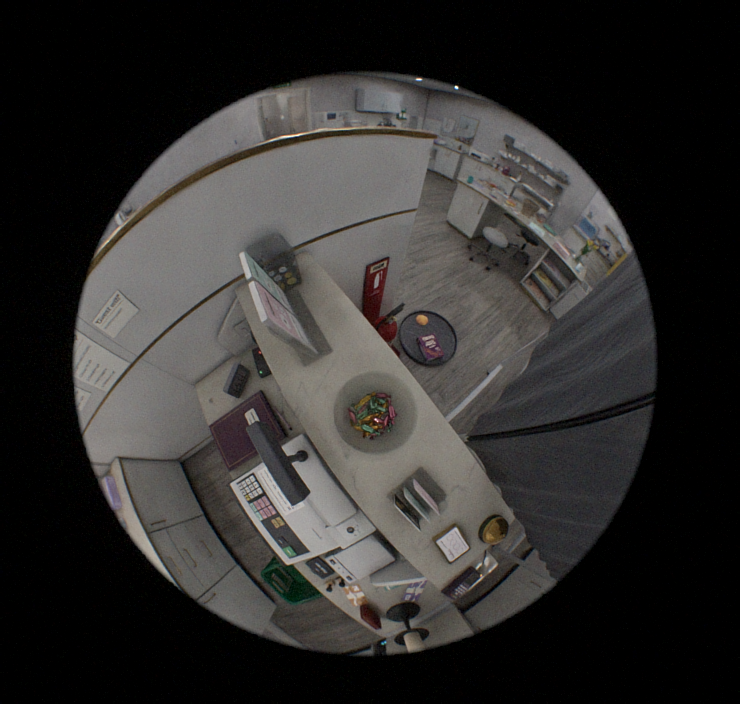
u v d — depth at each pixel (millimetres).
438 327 1810
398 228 806
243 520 1135
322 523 474
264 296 329
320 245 662
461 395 1599
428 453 430
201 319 563
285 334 355
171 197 217
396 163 486
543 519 382
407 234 875
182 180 203
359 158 420
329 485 476
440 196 2957
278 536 470
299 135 275
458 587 457
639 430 100
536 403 399
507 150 2020
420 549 342
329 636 689
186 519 820
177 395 720
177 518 749
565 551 268
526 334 1881
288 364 489
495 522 336
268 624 647
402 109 2261
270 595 862
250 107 1167
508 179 2539
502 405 600
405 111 2331
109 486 405
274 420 717
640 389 106
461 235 2446
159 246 284
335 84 1313
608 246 1481
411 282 2000
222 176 267
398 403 469
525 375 622
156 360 511
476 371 1683
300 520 481
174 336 517
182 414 840
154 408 641
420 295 1943
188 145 1138
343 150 373
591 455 202
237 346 772
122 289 261
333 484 477
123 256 212
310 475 482
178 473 1060
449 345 1750
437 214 2627
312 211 520
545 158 1511
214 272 474
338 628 753
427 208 2680
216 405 739
